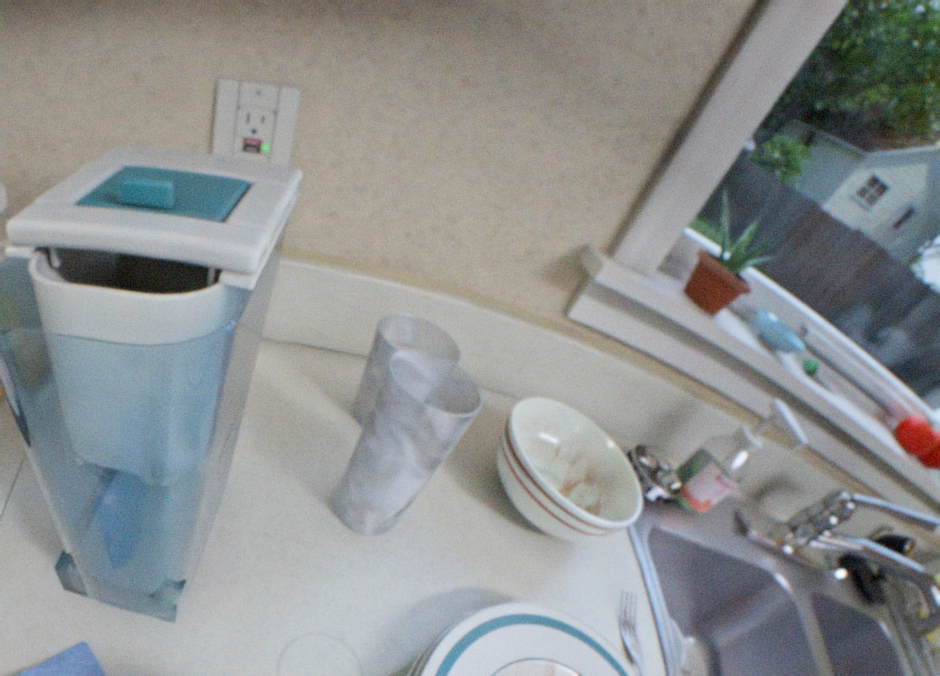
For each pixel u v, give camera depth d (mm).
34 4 213
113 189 173
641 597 387
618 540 413
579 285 351
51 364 213
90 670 346
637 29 139
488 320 409
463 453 444
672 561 462
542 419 402
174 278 268
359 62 235
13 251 170
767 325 276
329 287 424
